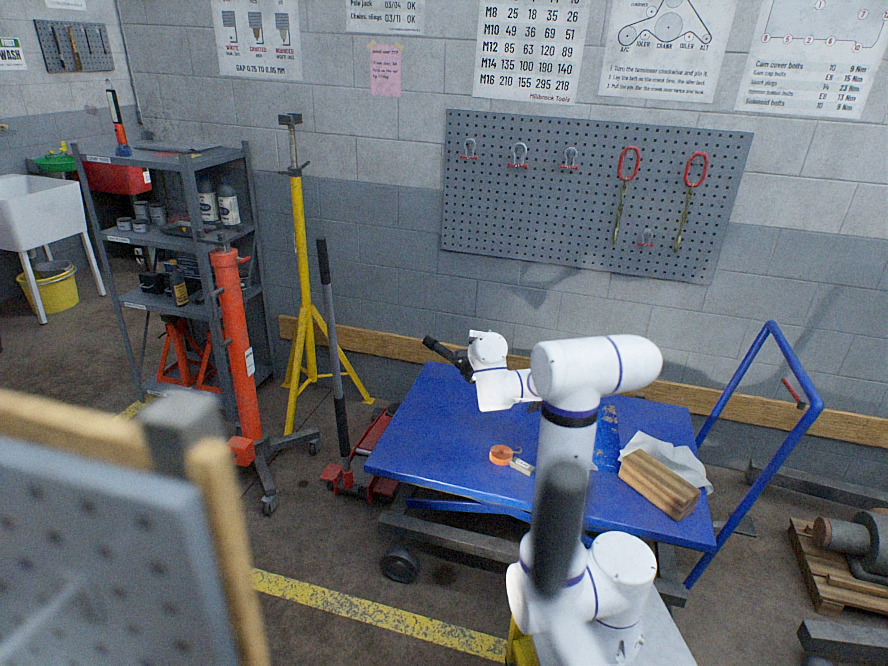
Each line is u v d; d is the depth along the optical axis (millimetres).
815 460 2564
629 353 1077
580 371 1045
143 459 314
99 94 4447
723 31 1933
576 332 2598
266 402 3021
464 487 1788
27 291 3714
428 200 2502
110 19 4433
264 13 2326
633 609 1322
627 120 2140
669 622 1494
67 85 4172
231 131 2611
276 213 2745
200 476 307
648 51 2019
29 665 443
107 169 4138
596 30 2034
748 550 2259
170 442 300
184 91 2583
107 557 334
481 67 2194
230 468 316
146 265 4496
